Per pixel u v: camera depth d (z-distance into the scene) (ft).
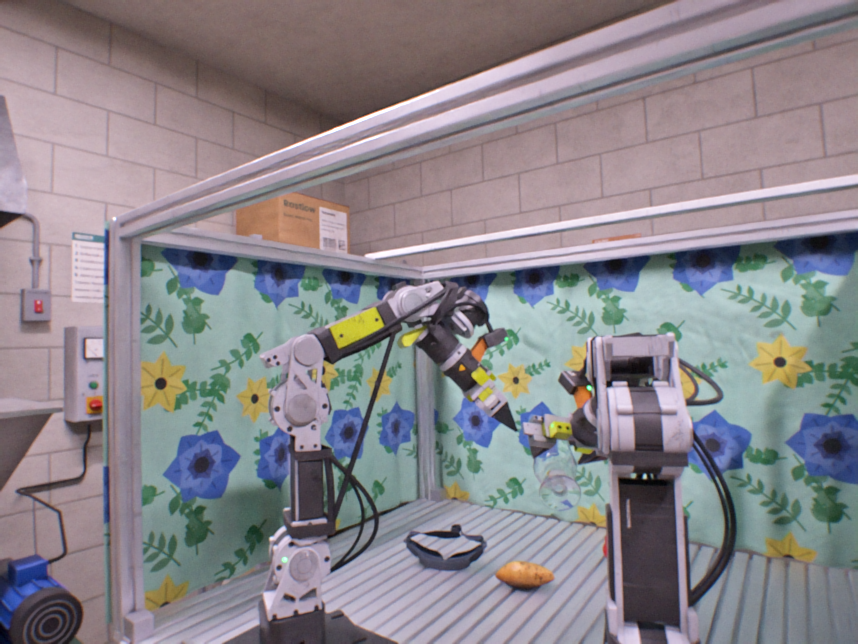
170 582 3.222
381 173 9.966
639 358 2.187
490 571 3.586
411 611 3.072
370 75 8.746
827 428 3.449
